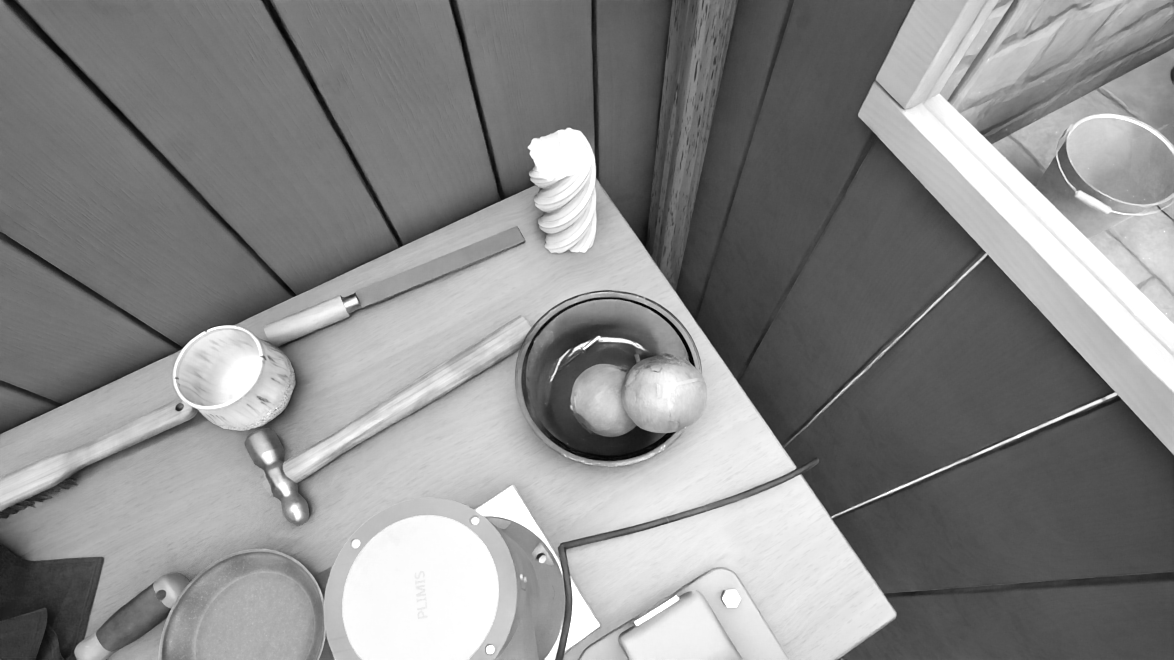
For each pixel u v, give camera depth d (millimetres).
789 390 949
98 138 465
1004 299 503
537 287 713
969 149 478
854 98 547
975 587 755
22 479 588
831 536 605
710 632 505
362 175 736
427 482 625
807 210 690
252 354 646
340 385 666
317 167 593
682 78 696
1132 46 1833
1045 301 457
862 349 721
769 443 642
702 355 680
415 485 624
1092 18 1495
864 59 516
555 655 548
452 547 381
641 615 522
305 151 571
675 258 1061
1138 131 1616
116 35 416
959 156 476
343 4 479
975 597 749
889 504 834
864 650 1187
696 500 619
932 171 495
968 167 471
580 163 605
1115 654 577
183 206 551
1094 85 1961
